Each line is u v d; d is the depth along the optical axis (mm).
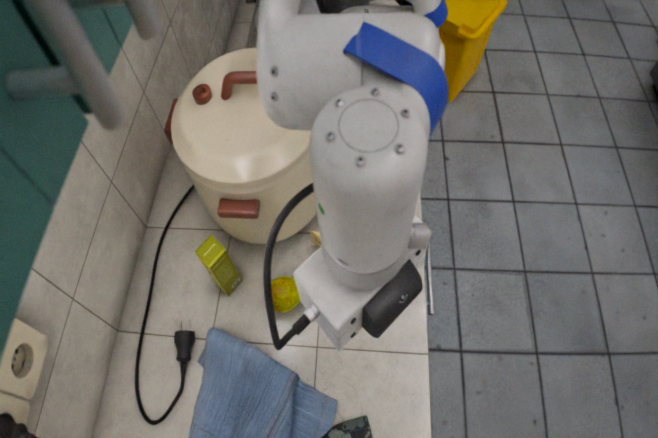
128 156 772
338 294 343
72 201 614
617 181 1780
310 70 269
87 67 135
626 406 1350
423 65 253
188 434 655
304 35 270
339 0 1237
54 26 120
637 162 1819
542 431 1349
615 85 2051
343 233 263
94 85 141
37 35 162
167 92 923
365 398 662
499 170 1856
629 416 1333
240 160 604
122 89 741
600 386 1394
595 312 1520
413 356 687
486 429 1372
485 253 1675
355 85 269
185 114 652
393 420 644
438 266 1665
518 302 1569
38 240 165
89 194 656
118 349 730
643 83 2047
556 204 1752
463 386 1445
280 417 620
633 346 1444
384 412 650
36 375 495
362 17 275
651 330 1462
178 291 775
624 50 2171
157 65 871
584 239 1665
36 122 161
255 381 656
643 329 1468
